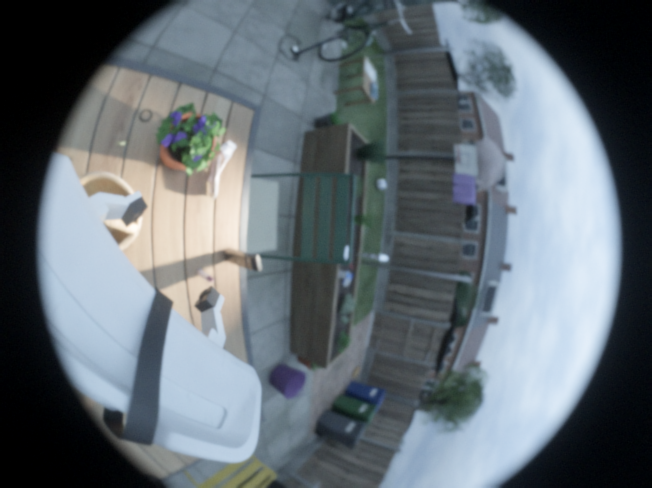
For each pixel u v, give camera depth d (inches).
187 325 3.44
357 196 75.82
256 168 54.78
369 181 131.57
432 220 148.60
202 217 18.16
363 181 76.92
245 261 18.66
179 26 17.08
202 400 2.72
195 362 3.10
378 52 129.45
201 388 2.83
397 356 165.74
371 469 81.05
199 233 18.11
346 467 84.45
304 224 36.94
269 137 56.23
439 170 140.99
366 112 116.73
